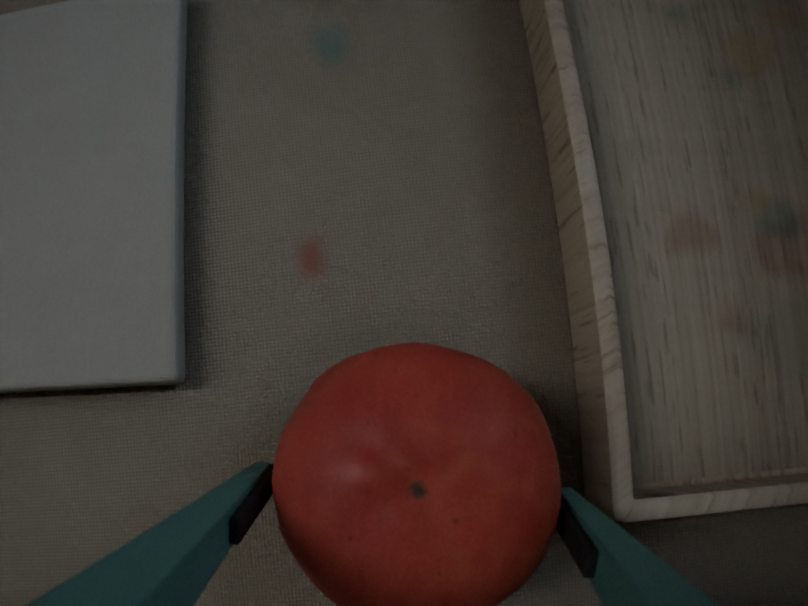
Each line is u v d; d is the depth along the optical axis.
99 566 0.075
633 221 0.143
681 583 0.075
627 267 0.142
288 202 0.155
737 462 0.136
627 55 0.147
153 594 0.069
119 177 0.150
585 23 0.148
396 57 0.156
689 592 0.072
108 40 0.154
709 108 0.143
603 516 0.103
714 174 0.142
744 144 0.142
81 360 0.147
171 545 0.083
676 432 0.138
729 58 0.144
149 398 0.154
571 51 0.132
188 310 0.155
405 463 0.097
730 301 0.139
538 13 0.140
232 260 0.155
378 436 0.099
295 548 0.108
